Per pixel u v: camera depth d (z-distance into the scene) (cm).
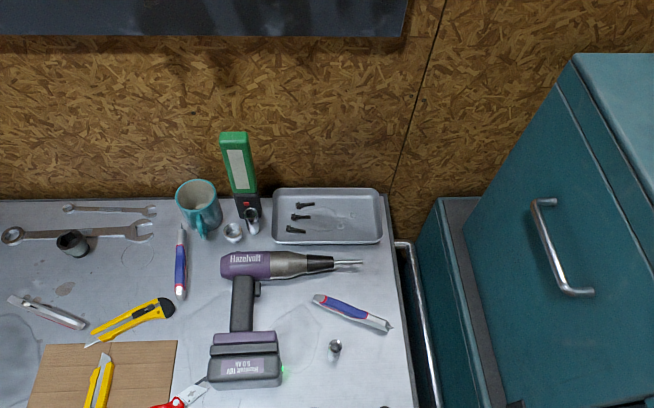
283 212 92.2
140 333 77.9
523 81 72.4
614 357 48.8
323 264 82.4
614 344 48.8
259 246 88.7
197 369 74.9
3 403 70.7
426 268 110.1
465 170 94.1
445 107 76.9
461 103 76.3
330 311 81.6
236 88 70.9
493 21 62.1
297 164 89.6
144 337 77.6
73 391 71.7
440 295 99.1
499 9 60.5
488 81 72.1
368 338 79.0
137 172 89.5
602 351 50.8
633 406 49.2
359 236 89.6
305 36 62.9
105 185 92.9
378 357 77.2
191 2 55.6
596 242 51.5
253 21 58.4
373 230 90.6
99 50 63.4
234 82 69.8
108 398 71.3
